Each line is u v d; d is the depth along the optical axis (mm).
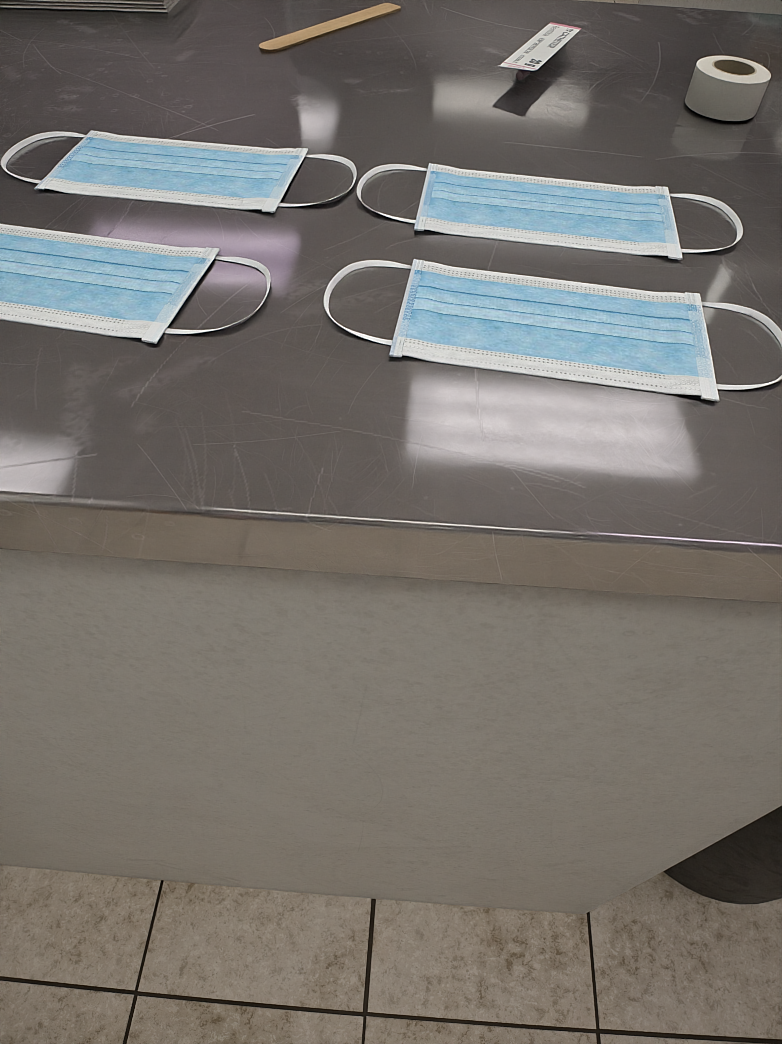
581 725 393
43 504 236
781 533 232
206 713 419
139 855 828
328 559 250
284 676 366
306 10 558
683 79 484
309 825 635
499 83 469
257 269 322
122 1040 860
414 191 371
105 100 439
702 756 421
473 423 261
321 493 238
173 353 283
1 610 328
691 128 432
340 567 254
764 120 444
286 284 315
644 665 327
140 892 966
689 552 232
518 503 238
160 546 251
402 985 905
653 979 914
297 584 289
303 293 311
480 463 249
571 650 320
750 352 292
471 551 240
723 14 582
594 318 302
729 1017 888
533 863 705
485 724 402
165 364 278
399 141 409
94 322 293
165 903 958
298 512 233
